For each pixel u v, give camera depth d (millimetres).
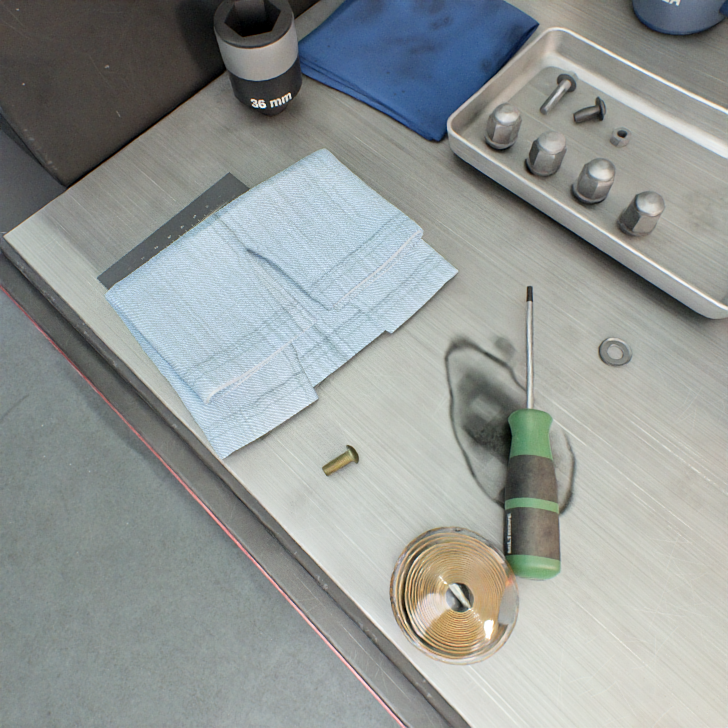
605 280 412
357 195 432
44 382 1571
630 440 368
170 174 468
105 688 1281
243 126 484
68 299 427
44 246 447
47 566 1386
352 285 406
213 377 373
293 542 359
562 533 348
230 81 460
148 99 475
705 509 350
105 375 478
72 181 472
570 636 327
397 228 417
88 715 1265
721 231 409
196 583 1354
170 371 390
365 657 389
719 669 319
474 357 394
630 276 413
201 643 1305
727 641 324
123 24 421
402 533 352
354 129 477
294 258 418
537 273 417
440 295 414
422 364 394
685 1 473
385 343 402
